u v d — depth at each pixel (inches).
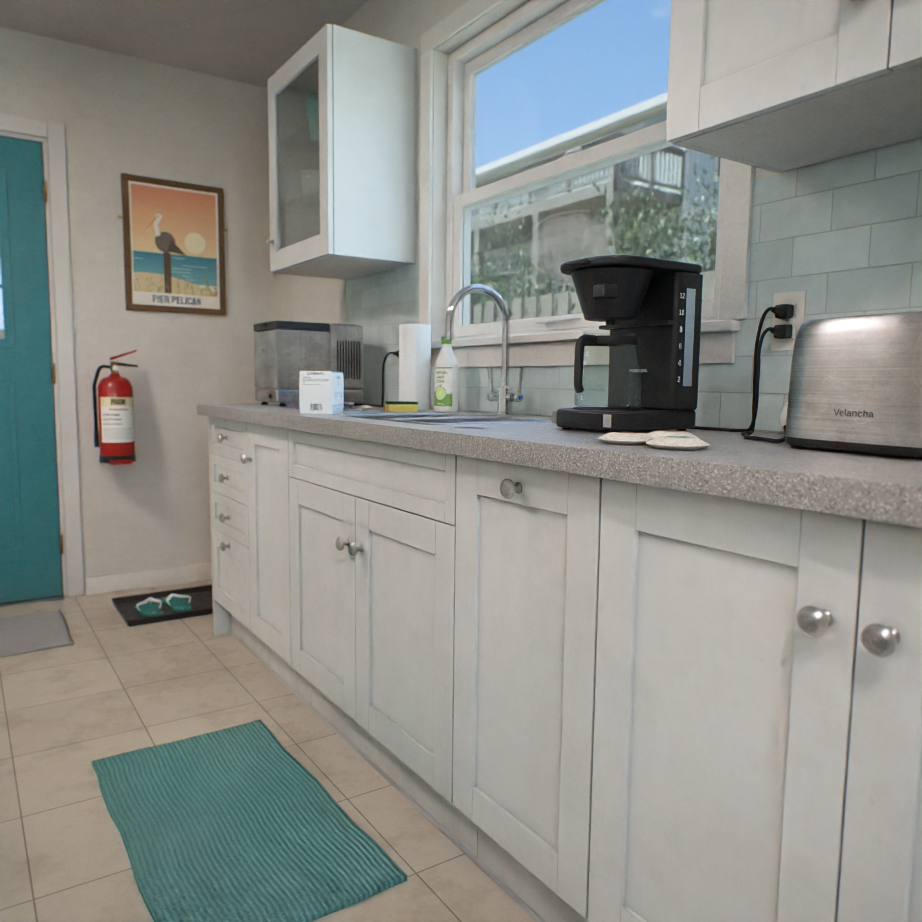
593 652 45.70
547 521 49.18
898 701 30.75
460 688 58.41
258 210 148.92
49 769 76.58
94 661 105.92
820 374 42.53
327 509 78.07
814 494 31.65
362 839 64.78
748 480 34.27
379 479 68.67
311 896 57.53
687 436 47.74
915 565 29.93
